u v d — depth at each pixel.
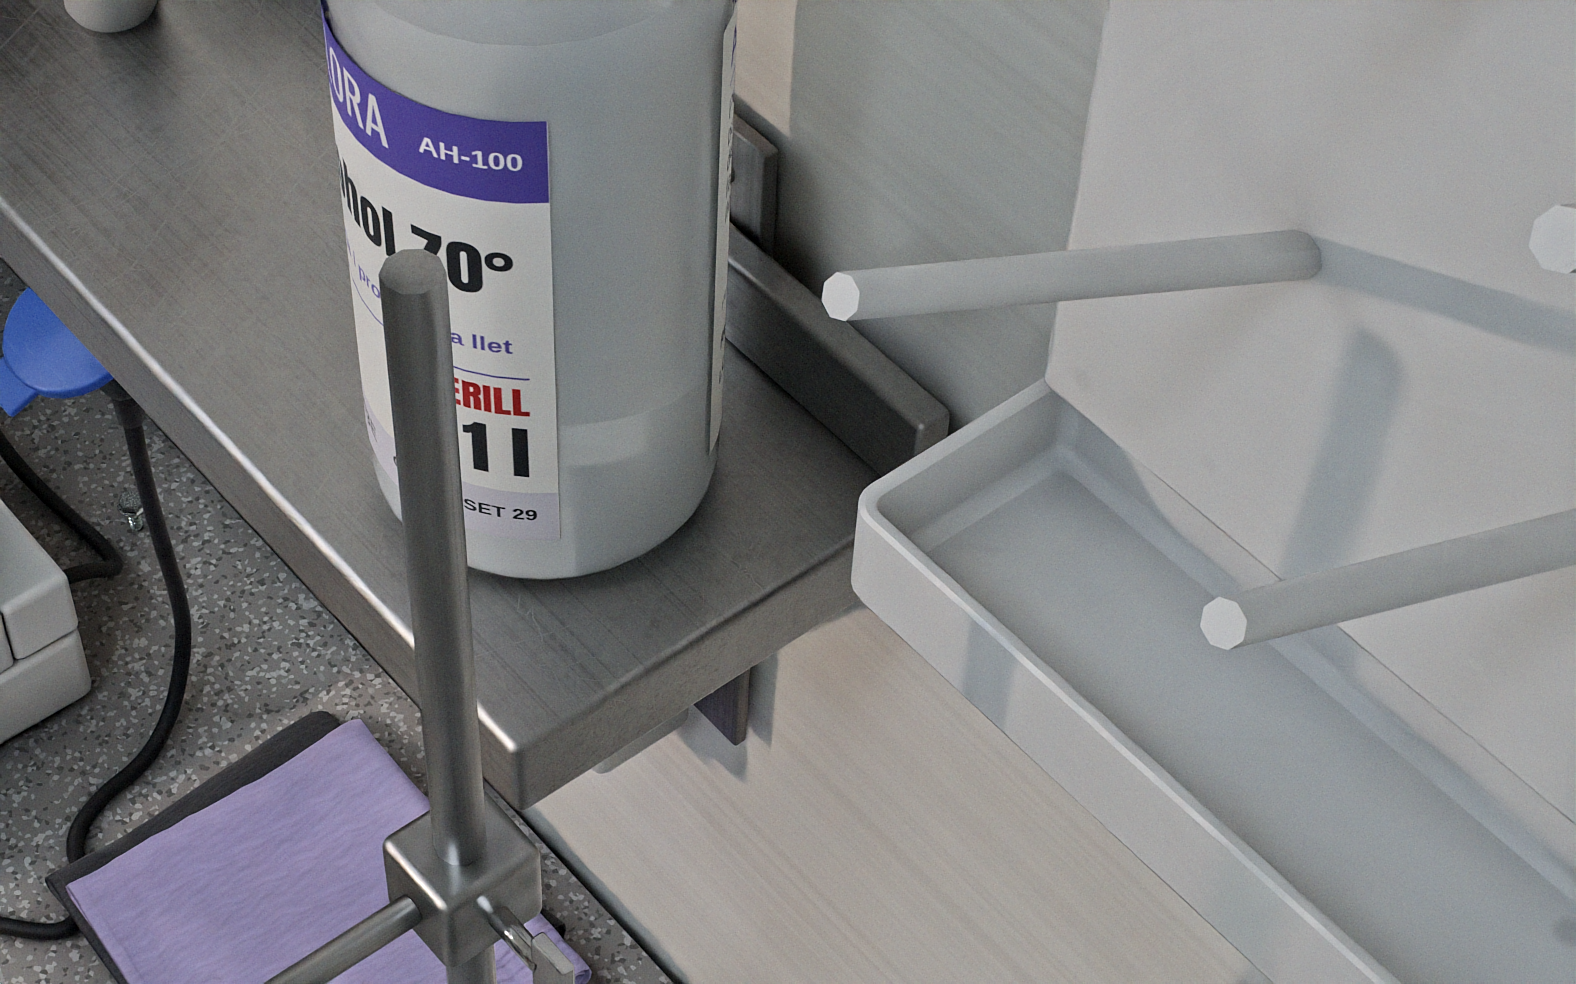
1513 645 0.575
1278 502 0.615
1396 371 0.562
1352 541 0.601
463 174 0.612
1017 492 0.680
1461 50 0.504
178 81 0.841
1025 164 0.660
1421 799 0.626
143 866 1.122
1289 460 0.604
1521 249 0.517
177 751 1.184
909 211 0.709
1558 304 0.516
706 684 0.730
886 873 0.917
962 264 0.489
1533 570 0.488
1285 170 0.558
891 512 0.655
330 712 1.194
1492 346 0.536
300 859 1.130
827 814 0.931
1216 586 0.661
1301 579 0.442
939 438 0.722
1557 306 0.517
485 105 0.596
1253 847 0.619
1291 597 0.435
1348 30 0.525
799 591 0.728
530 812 1.166
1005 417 0.660
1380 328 0.559
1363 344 0.566
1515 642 0.574
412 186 0.623
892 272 0.475
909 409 0.717
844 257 0.746
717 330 0.689
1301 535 0.614
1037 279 0.500
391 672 0.737
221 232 0.802
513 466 0.685
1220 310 0.598
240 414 0.761
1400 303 0.551
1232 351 0.601
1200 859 0.599
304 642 1.216
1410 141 0.526
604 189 0.618
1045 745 0.628
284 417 0.760
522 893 0.666
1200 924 0.771
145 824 1.149
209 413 0.761
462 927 0.659
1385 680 0.630
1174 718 0.640
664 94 0.606
